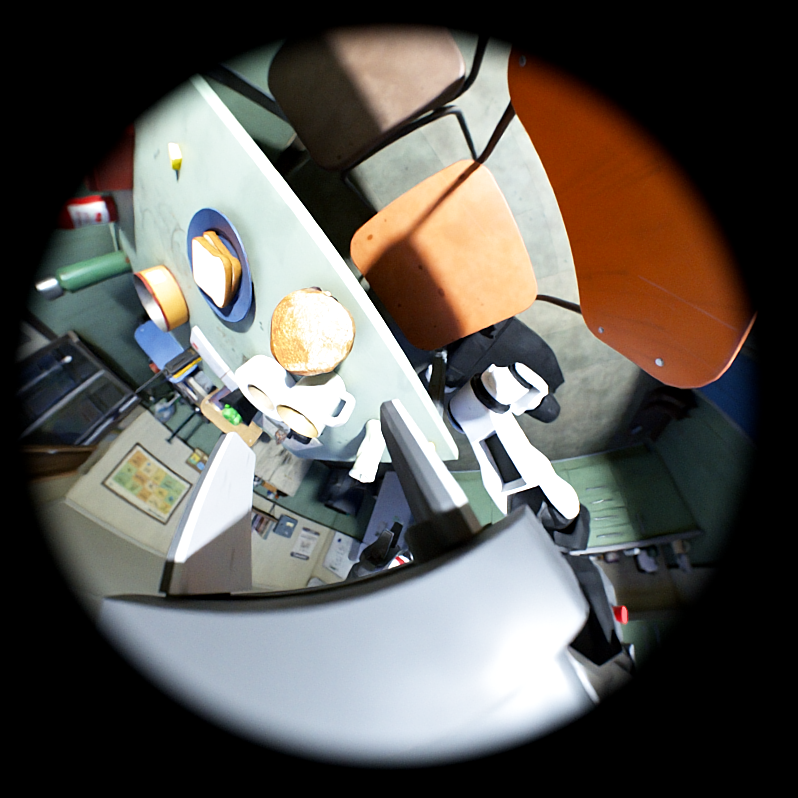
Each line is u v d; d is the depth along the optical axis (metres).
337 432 0.435
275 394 0.291
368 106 0.113
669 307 0.051
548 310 0.618
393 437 0.063
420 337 0.496
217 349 0.351
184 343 0.402
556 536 0.210
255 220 0.131
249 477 0.062
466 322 0.423
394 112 0.120
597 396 0.770
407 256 0.350
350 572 0.267
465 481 1.747
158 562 0.644
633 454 0.810
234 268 0.165
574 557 0.170
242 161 0.077
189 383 0.720
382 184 0.462
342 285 0.178
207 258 0.145
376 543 0.274
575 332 0.620
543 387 0.589
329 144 0.179
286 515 2.208
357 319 0.205
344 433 0.427
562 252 0.432
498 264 0.300
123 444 0.791
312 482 2.776
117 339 0.383
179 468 1.258
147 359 0.710
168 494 1.062
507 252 0.275
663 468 0.531
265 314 0.234
